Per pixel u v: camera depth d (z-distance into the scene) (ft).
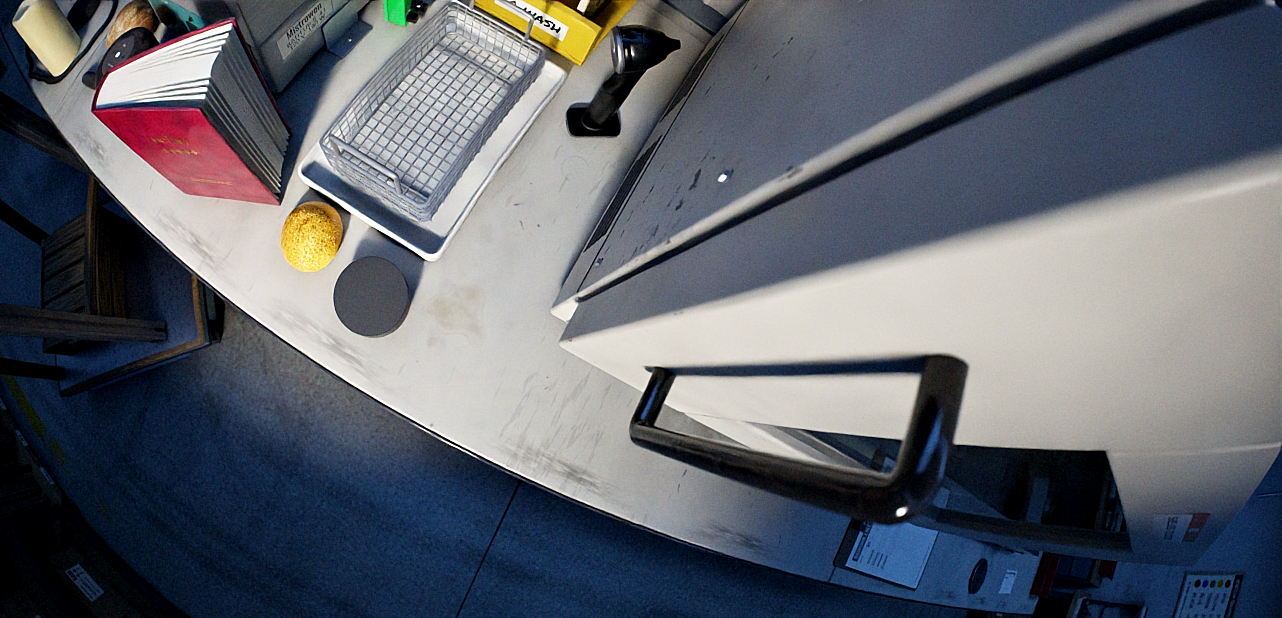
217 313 3.190
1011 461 1.364
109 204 2.184
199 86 0.644
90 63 0.725
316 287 1.322
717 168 0.708
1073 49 0.175
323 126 1.362
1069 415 0.312
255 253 1.227
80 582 1.255
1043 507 1.031
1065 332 0.230
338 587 3.357
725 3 2.101
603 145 1.822
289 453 3.385
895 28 0.397
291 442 3.411
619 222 1.259
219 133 0.753
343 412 3.681
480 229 1.587
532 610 4.135
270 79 1.144
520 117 1.676
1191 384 0.166
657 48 1.258
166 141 0.712
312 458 3.483
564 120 1.764
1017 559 3.173
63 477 1.763
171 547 2.520
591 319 0.981
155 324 2.354
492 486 4.181
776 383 0.641
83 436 2.088
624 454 1.709
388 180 1.439
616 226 1.267
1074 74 0.177
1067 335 0.231
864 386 0.498
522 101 1.686
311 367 3.595
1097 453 1.029
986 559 2.844
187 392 2.941
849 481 0.367
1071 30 0.170
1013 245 0.203
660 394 0.861
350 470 3.630
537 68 1.557
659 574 4.753
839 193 0.381
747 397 0.794
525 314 1.622
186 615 2.390
